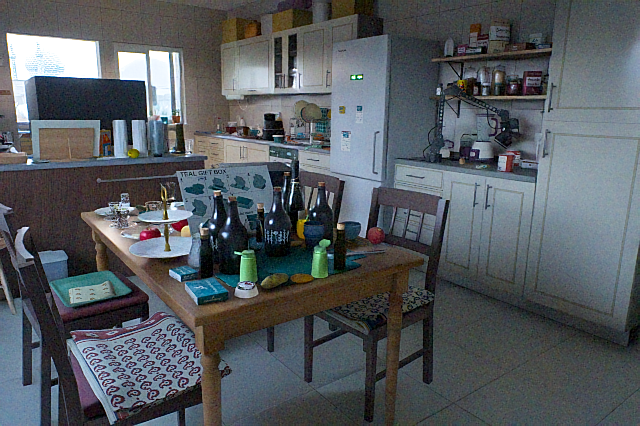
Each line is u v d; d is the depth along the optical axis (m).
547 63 3.319
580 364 2.457
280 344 2.612
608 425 1.981
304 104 5.388
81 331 1.683
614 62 2.457
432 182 3.524
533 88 3.231
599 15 2.487
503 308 3.138
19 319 2.858
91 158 3.455
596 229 2.625
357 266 1.636
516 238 3.024
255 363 2.413
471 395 2.173
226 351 2.527
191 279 1.494
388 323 1.814
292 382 2.252
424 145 4.083
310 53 4.971
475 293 3.388
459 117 3.961
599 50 2.507
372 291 1.701
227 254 1.518
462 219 3.344
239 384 2.228
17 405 2.045
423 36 4.165
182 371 1.474
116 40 6.222
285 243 1.725
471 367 2.410
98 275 2.295
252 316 1.404
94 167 3.311
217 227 1.606
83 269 3.390
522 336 2.752
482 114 3.526
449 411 2.055
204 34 6.911
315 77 4.950
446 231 3.472
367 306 1.987
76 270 3.363
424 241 3.656
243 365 2.392
